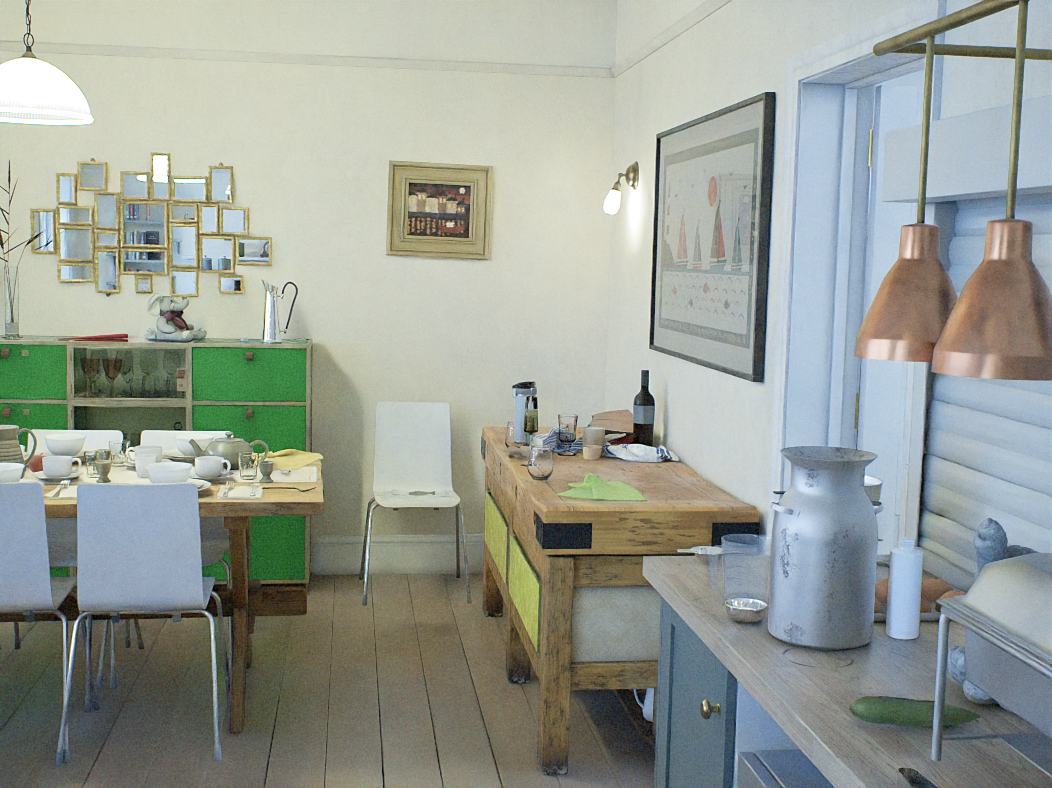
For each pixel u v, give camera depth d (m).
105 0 5.714
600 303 6.162
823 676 1.893
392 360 6.056
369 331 6.027
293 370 5.619
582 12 6.004
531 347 6.139
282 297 5.714
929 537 2.573
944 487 2.532
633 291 5.618
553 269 6.114
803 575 2.012
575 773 3.817
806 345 3.615
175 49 5.752
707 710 2.202
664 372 5.050
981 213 2.482
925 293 1.910
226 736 4.040
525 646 4.189
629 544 3.747
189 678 4.578
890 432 3.626
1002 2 1.697
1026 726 1.706
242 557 4.097
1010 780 1.525
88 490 3.724
